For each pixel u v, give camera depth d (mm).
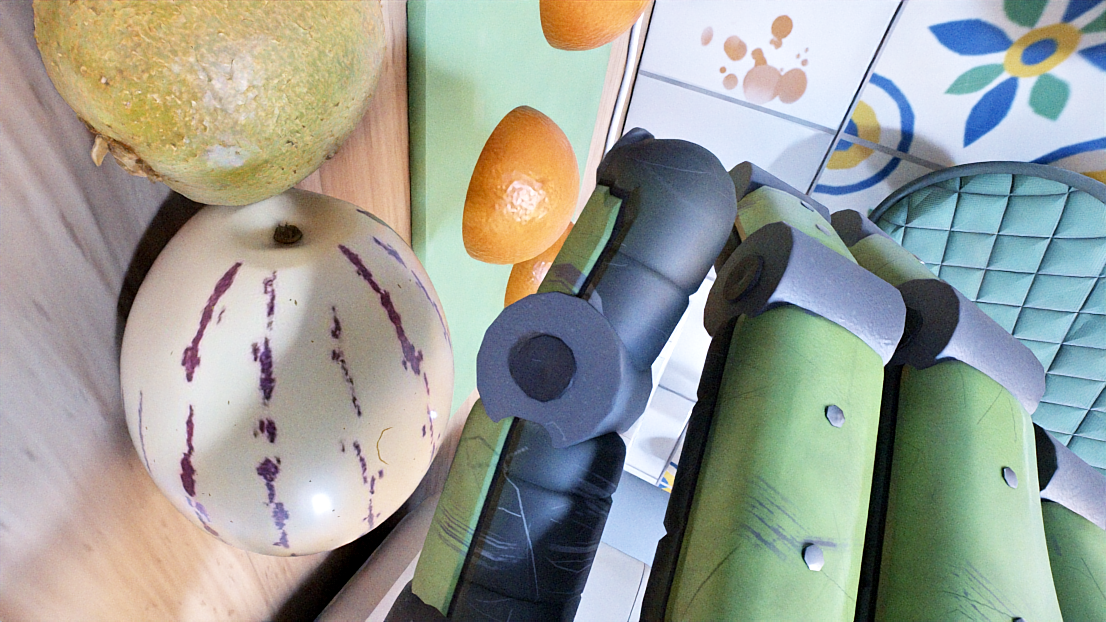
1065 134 346
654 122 458
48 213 108
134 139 91
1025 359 71
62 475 134
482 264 295
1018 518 59
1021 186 315
